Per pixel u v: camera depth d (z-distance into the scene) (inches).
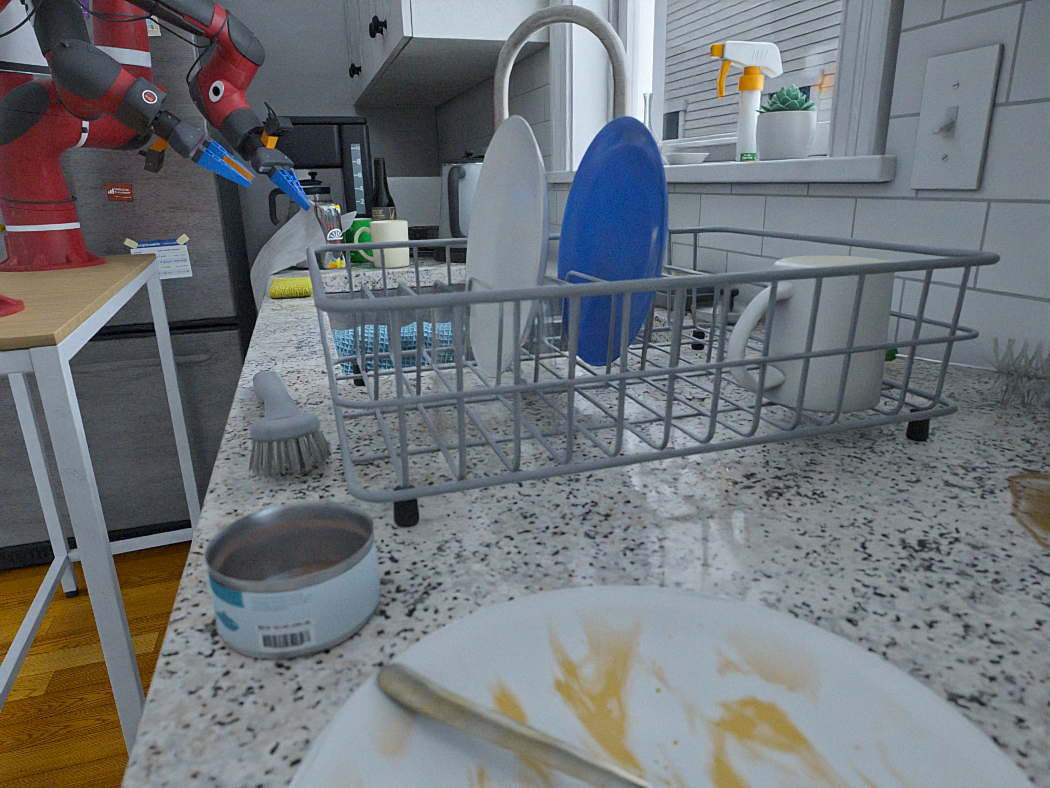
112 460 78.32
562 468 14.75
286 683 9.93
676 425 17.24
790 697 8.93
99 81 47.07
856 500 15.06
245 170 54.14
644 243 20.59
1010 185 22.23
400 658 9.22
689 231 27.50
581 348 23.64
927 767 7.70
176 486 81.31
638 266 20.90
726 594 11.80
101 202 71.02
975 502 14.85
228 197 84.72
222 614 10.44
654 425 19.87
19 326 33.82
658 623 10.20
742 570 12.50
